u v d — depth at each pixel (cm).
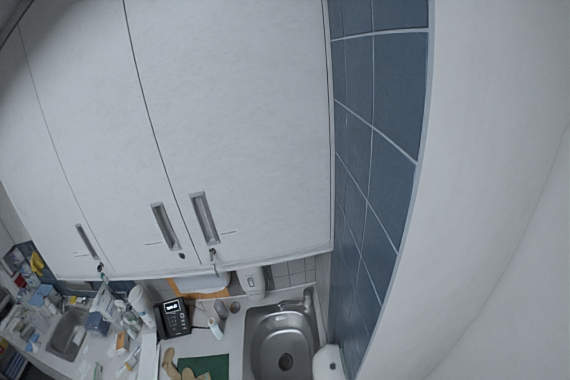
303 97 38.8
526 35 9.4
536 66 10.6
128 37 29.6
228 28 32.1
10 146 31.8
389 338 33.0
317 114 40.5
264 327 104.2
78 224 48.0
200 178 45.0
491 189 18.6
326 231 54.4
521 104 13.0
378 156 24.2
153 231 51.0
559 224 16.9
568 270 14.4
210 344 93.8
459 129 14.7
